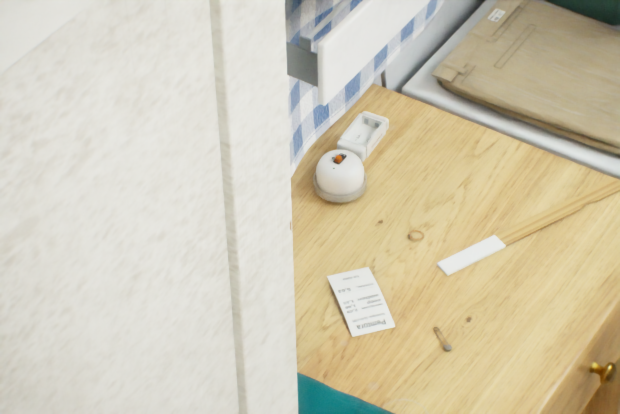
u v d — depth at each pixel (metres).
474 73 2.355
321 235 2.106
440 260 2.070
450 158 2.215
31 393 0.842
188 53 0.848
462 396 1.903
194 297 0.961
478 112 2.333
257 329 1.037
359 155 2.157
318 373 1.932
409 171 2.196
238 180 0.935
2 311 0.789
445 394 1.906
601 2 2.462
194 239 0.933
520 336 1.972
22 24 0.704
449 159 2.213
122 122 0.818
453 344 1.964
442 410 1.888
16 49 0.707
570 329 1.980
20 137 0.747
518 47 2.394
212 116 0.896
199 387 1.014
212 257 0.961
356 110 2.293
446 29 2.526
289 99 1.372
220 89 0.886
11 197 0.759
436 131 2.257
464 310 2.005
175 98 0.854
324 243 2.095
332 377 1.927
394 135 2.252
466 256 2.069
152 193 0.871
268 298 1.034
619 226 2.113
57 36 0.743
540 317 1.995
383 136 2.251
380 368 1.936
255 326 1.033
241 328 1.019
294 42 1.353
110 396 0.917
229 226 0.959
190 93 0.866
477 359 1.946
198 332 0.983
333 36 1.168
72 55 0.758
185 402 1.005
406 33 1.543
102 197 0.829
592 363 2.076
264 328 1.046
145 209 0.871
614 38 2.411
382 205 2.147
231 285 0.996
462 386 1.915
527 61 2.370
